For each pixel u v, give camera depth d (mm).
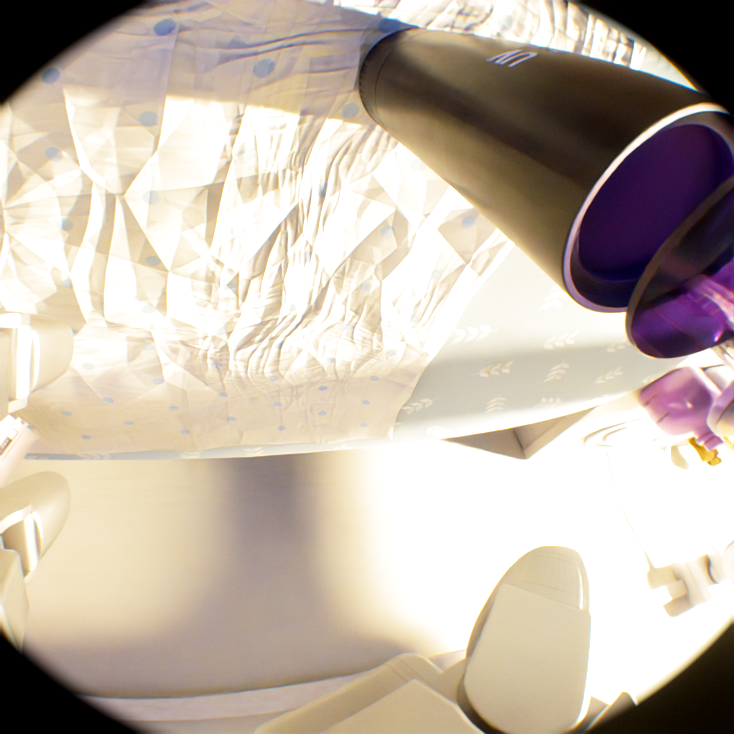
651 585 487
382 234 178
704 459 658
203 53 108
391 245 183
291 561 409
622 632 431
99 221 148
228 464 468
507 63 62
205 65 110
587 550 505
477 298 226
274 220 163
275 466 482
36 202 136
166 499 420
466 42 78
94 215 146
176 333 205
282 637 356
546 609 53
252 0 99
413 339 239
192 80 112
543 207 52
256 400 268
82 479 408
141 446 289
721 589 453
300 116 131
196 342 212
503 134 58
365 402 293
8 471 209
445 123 74
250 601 372
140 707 272
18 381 89
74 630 309
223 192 149
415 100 85
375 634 377
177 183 143
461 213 176
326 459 507
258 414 283
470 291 216
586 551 504
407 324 228
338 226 171
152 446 292
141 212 148
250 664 332
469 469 553
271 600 377
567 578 63
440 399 313
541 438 561
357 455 523
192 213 153
